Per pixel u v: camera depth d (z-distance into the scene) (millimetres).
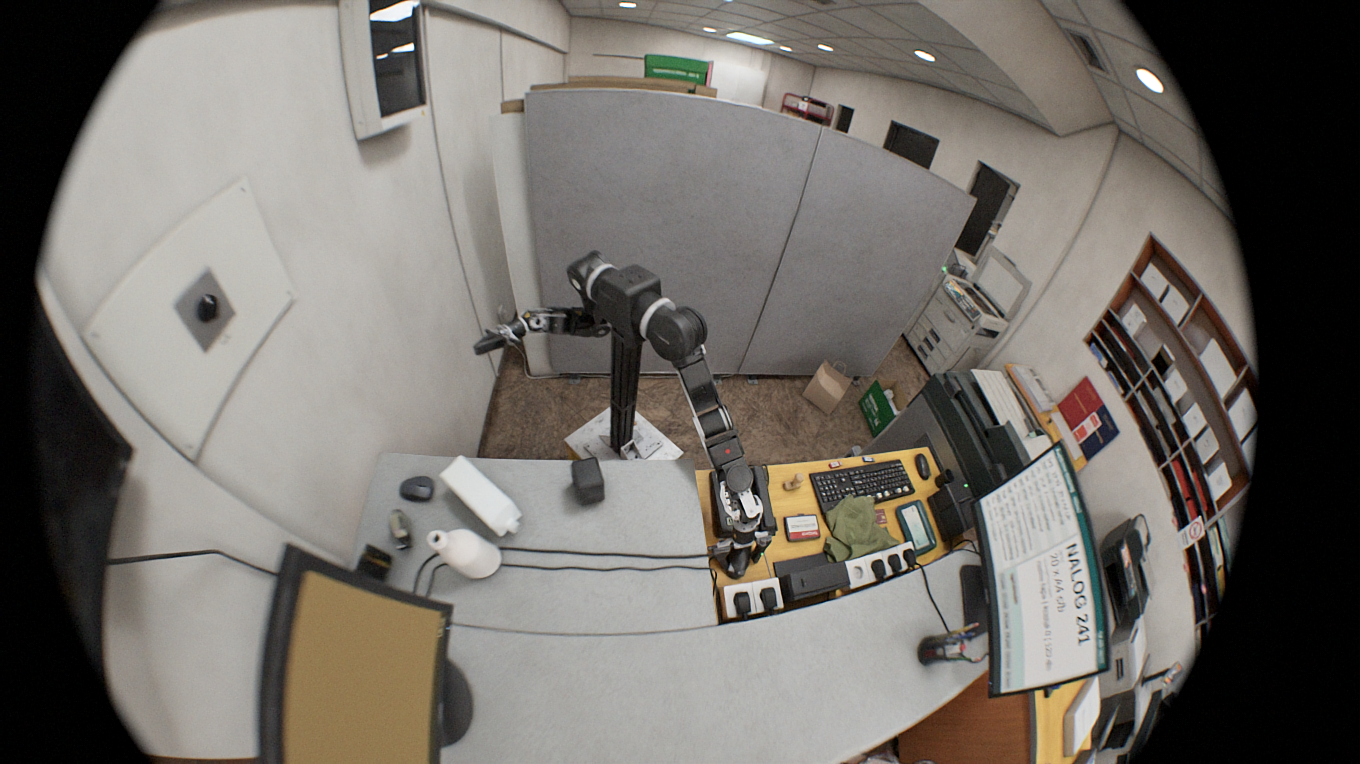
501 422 1916
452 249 1310
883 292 1709
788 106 4347
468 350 1589
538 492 761
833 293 1723
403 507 686
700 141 1121
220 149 178
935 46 1009
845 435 2035
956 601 574
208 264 232
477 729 401
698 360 734
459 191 1281
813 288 1697
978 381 960
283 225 406
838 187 1243
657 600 626
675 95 974
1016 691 257
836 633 569
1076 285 1141
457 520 691
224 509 252
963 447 928
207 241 217
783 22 1978
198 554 162
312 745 111
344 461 672
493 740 392
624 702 482
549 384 2127
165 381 167
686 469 832
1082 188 785
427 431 1163
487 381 1886
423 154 913
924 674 462
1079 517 313
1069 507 353
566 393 2092
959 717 529
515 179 1218
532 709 452
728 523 845
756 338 1976
